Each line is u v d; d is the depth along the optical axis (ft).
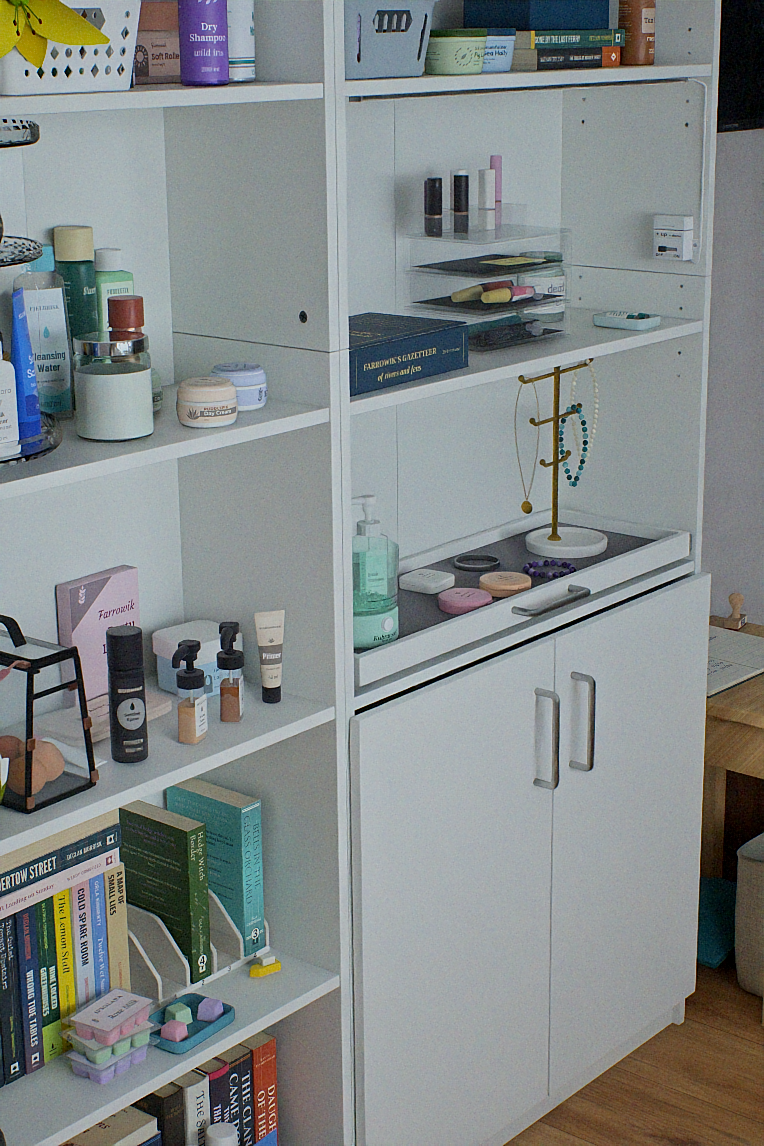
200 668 7.488
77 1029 7.009
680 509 9.369
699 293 9.041
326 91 6.822
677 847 9.598
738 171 10.861
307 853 7.735
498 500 9.451
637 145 9.081
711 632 10.788
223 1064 7.782
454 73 7.556
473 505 9.300
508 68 7.883
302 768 7.646
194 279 7.437
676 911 9.703
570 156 9.333
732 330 11.111
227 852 7.795
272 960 7.777
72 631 7.331
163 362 7.573
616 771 9.021
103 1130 7.445
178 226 7.430
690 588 9.259
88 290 7.010
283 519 7.412
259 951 7.923
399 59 7.219
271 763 7.755
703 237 8.962
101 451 6.445
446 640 7.942
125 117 7.210
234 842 7.754
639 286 9.243
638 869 9.337
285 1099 8.155
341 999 7.796
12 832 6.323
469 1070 8.493
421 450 8.918
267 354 7.275
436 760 7.908
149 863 7.660
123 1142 7.395
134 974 7.573
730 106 10.135
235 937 7.834
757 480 11.642
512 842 8.446
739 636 10.713
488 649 8.177
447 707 7.904
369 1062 7.909
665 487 9.397
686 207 8.985
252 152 7.101
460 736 8.009
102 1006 7.090
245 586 7.628
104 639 7.474
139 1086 6.970
